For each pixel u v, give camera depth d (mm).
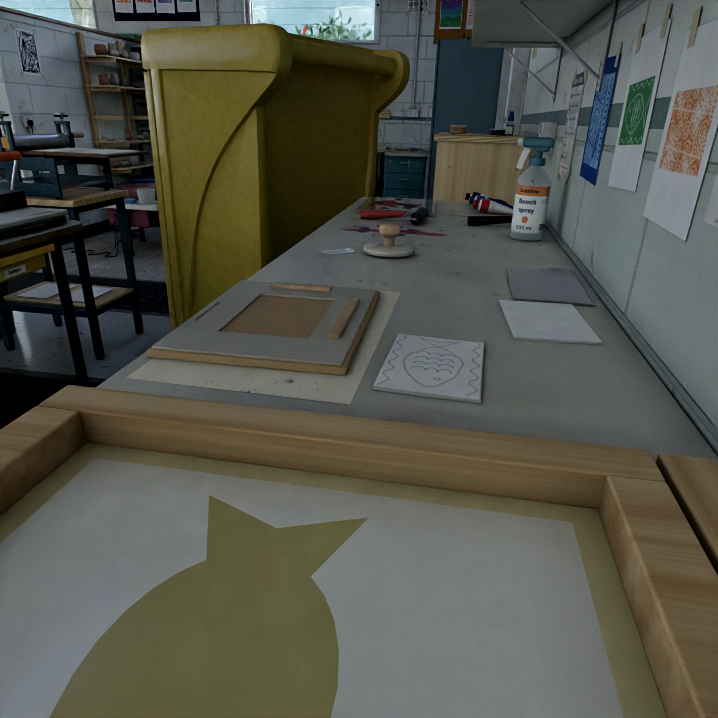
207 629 254
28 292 2528
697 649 221
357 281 884
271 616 262
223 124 1905
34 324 2835
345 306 707
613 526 308
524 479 342
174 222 2220
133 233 4791
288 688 229
